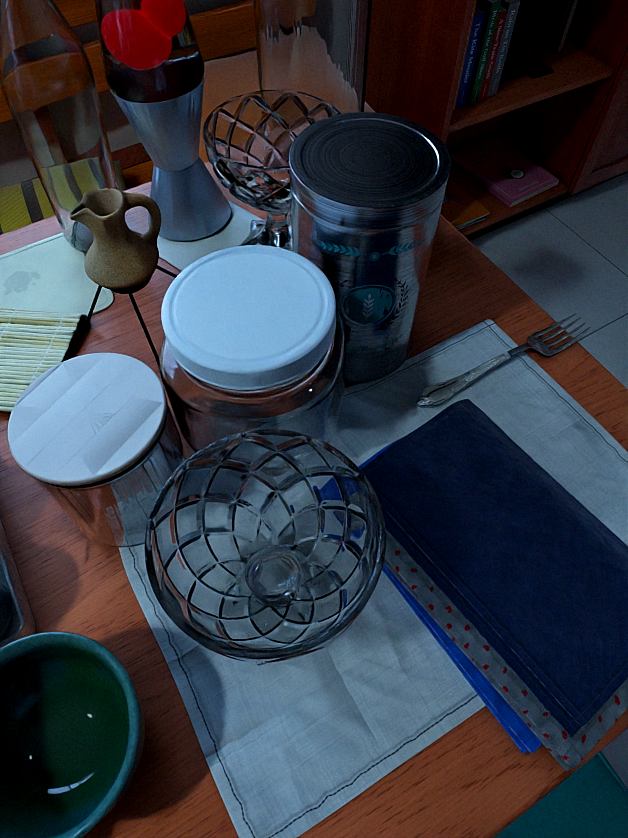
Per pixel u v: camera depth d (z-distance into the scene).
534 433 0.490
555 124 1.637
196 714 0.376
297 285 0.380
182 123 0.520
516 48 1.458
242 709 0.378
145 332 0.504
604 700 0.363
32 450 0.353
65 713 0.369
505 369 0.526
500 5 1.141
